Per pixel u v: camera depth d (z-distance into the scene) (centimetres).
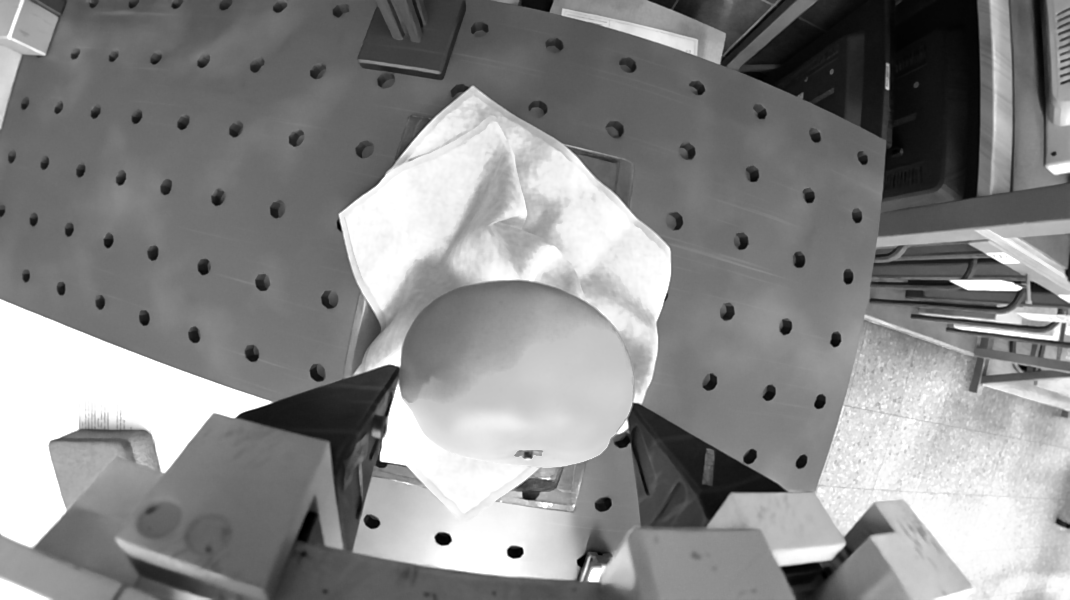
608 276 25.2
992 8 28.6
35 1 20.6
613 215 25.9
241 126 26.3
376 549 27.2
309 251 26.1
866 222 28.9
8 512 24.5
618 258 25.9
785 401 28.9
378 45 24.7
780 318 28.6
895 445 128.3
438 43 24.9
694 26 80.2
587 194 25.6
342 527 7.6
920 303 96.2
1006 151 29.1
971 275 65.1
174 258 25.3
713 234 27.9
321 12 25.3
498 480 23.1
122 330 25.1
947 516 133.3
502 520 27.7
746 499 7.2
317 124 25.8
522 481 22.8
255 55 25.1
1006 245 30.4
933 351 128.0
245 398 26.1
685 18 80.0
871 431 126.9
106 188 24.5
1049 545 143.5
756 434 28.8
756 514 6.9
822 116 28.2
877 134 57.6
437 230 24.6
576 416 10.1
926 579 5.1
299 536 5.6
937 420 129.7
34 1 20.6
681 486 9.3
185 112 24.9
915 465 129.8
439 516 27.4
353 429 8.4
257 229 25.8
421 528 27.4
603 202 25.7
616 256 25.9
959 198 47.9
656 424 12.2
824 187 28.4
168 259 25.3
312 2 25.2
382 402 10.6
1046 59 28.5
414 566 5.2
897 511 6.6
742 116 27.8
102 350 25.0
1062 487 141.7
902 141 57.7
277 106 25.5
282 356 26.2
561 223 24.8
